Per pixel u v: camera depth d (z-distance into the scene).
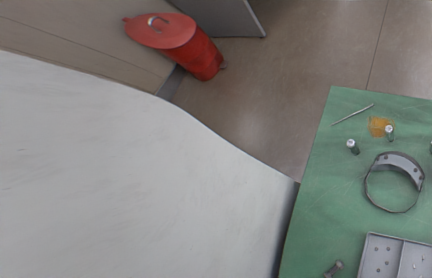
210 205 0.484
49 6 1.525
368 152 0.848
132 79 1.661
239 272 0.590
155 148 0.358
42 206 0.318
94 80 0.314
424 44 1.986
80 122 0.313
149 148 0.353
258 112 1.788
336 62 1.930
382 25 2.052
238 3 1.646
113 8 1.623
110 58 1.606
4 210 0.310
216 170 0.502
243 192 0.610
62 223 0.329
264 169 0.695
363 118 0.891
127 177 0.344
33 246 0.326
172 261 0.418
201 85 1.881
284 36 2.022
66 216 0.328
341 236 0.759
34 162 0.307
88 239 0.344
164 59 1.773
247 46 1.998
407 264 0.728
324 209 0.786
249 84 1.870
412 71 1.901
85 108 0.313
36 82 0.300
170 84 1.818
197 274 0.465
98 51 1.586
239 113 1.787
